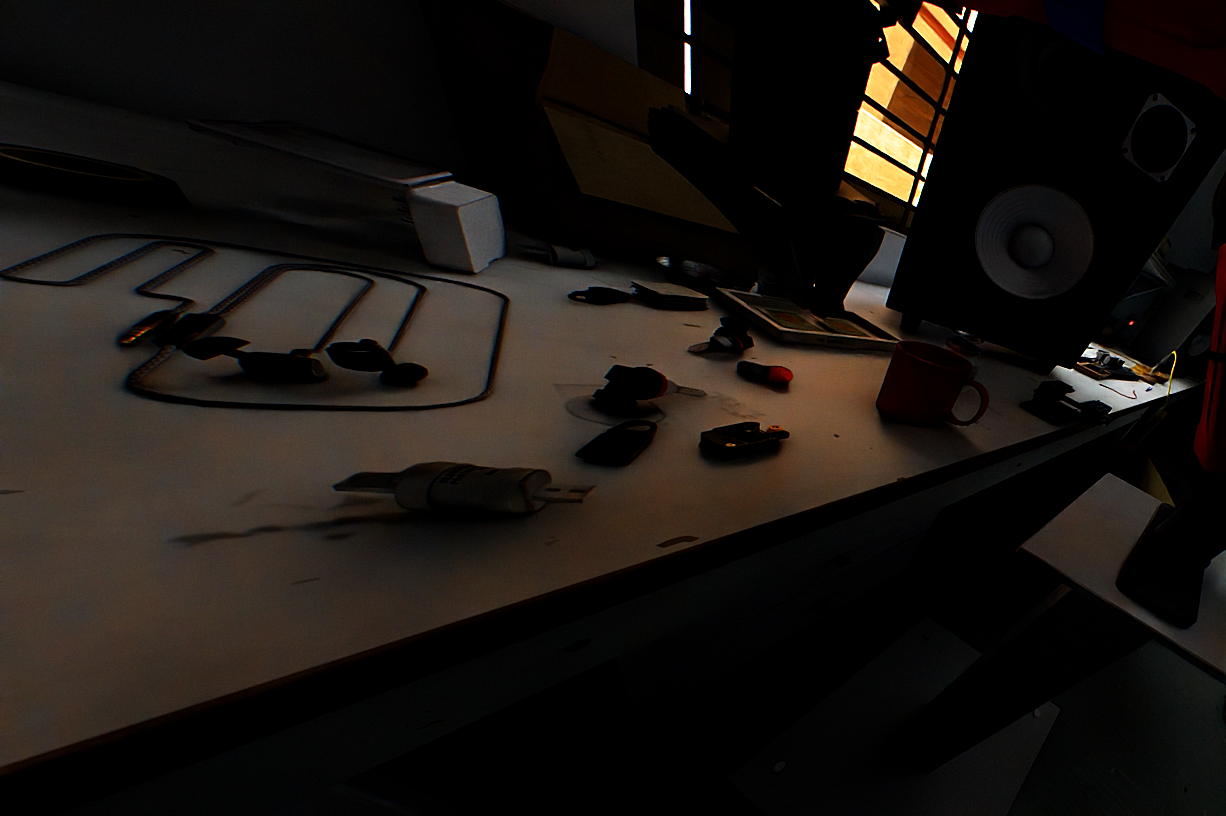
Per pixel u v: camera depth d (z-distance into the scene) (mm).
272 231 281
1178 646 269
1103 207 656
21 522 121
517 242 420
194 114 362
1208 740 1018
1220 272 238
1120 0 163
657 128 209
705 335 407
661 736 621
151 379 169
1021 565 1056
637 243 493
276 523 145
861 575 800
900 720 766
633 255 498
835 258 293
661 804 561
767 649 720
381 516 160
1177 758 940
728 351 397
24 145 258
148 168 287
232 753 127
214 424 164
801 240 238
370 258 299
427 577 149
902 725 759
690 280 479
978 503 1542
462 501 164
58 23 308
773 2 168
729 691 706
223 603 123
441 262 320
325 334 224
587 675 565
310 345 214
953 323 743
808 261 256
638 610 218
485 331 279
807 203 229
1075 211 662
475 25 376
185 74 349
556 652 196
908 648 900
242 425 168
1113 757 880
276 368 186
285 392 187
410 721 165
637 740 607
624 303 397
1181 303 2004
